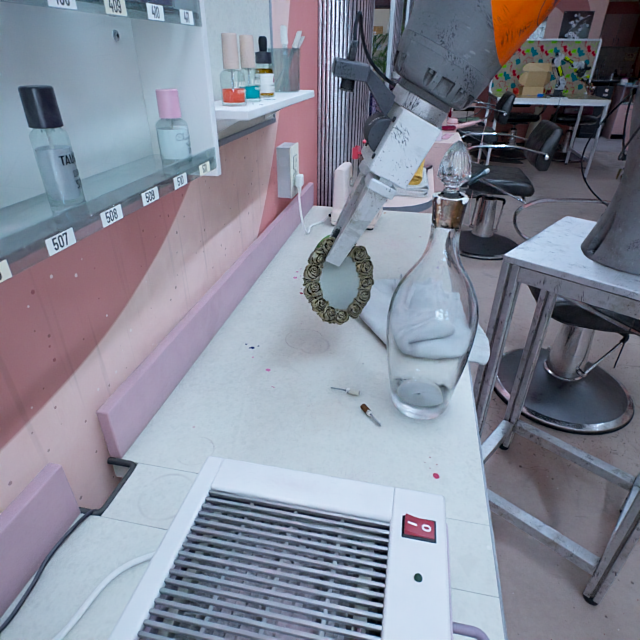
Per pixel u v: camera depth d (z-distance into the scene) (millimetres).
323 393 616
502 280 1036
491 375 1152
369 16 1310
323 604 296
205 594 323
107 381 510
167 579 310
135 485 482
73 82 391
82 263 449
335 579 314
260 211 968
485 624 367
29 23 342
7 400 379
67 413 452
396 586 306
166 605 297
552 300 1337
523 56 5634
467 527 442
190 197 654
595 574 1152
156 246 579
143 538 430
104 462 521
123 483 483
